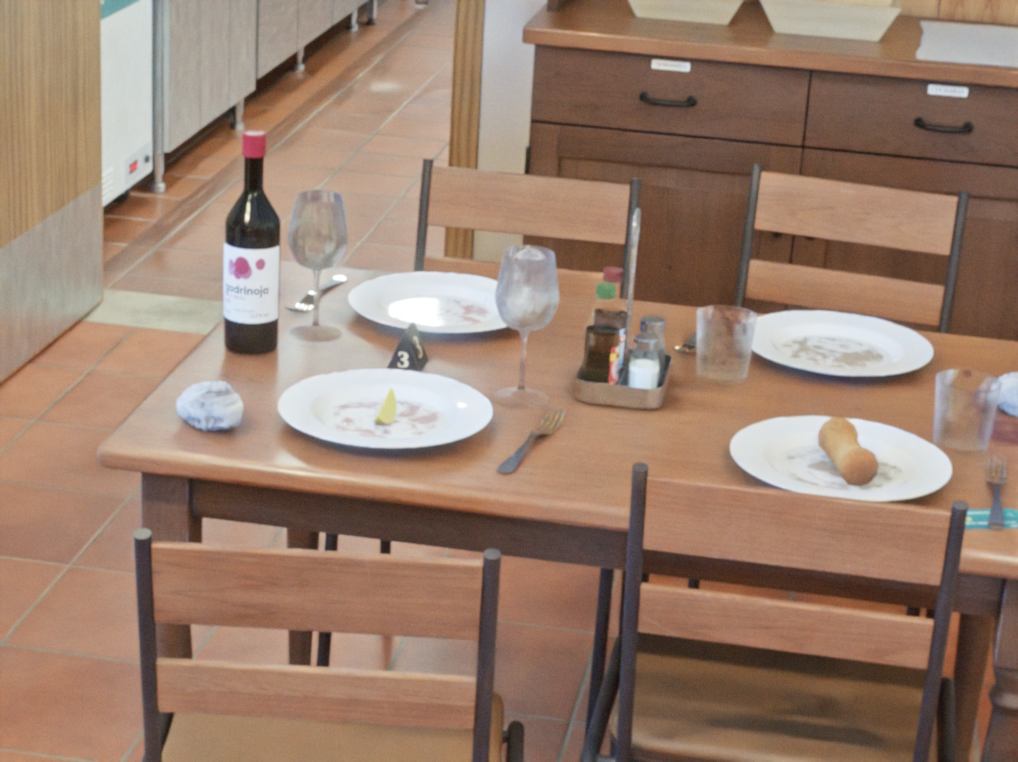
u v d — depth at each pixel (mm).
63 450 4542
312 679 2217
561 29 4347
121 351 5128
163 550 2135
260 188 2899
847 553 2369
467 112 4965
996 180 4313
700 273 4484
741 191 4413
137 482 4407
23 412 4730
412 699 2228
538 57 4392
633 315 3207
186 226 6120
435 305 3182
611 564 2629
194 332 5283
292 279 3278
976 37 4512
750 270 3667
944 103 4280
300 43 7698
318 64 8216
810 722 2643
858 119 4320
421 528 2657
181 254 5871
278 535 4204
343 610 2169
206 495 2694
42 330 5057
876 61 4253
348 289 3247
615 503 2546
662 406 2857
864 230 3606
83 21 5085
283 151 6965
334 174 6735
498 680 3700
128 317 5360
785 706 2679
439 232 6204
